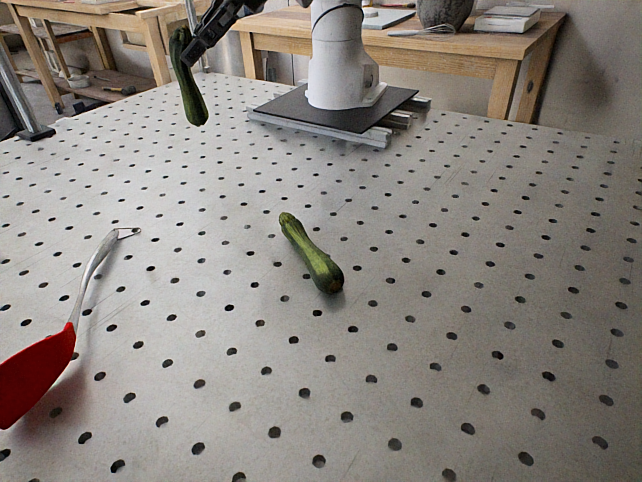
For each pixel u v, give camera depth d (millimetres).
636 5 1794
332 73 948
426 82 2452
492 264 592
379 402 428
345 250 626
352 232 661
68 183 831
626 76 1930
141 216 725
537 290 543
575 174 770
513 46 1523
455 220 674
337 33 900
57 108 3659
